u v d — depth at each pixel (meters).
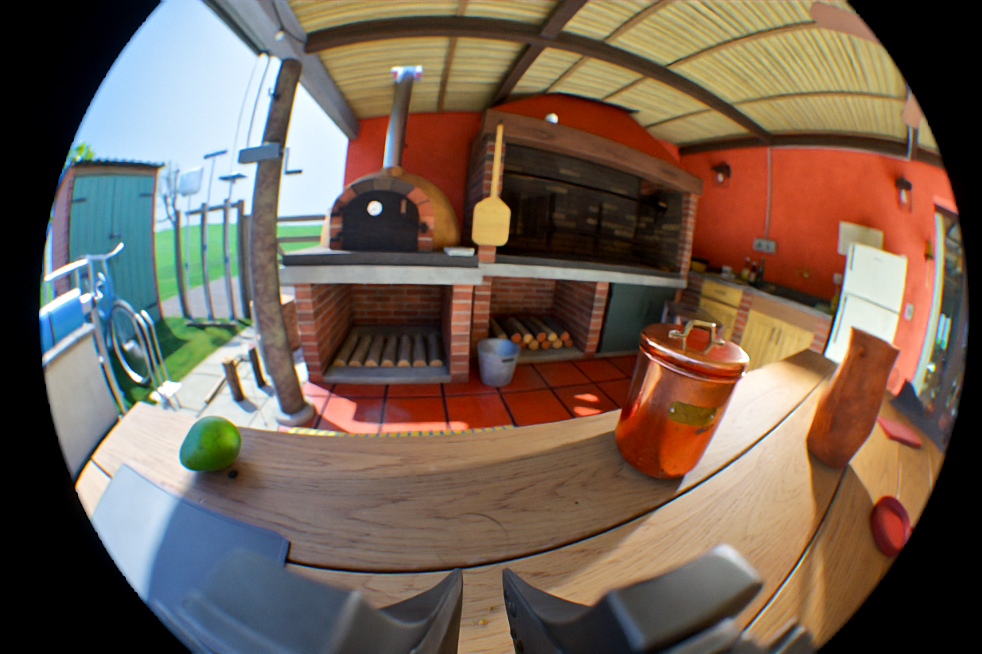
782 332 1.496
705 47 0.821
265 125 0.740
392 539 0.168
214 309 2.459
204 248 1.798
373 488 0.216
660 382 0.233
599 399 1.741
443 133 2.248
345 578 0.120
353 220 1.325
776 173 1.726
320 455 0.237
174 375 1.074
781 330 1.500
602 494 0.234
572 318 2.560
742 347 1.876
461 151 2.350
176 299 2.547
